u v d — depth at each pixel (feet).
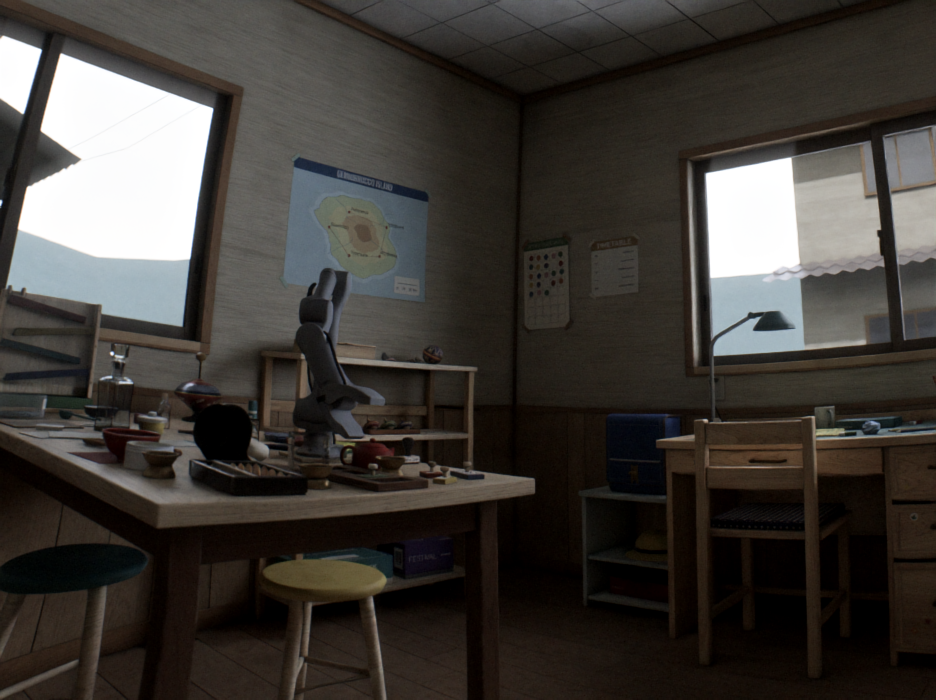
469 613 4.368
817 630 6.075
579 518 10.387
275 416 8.169
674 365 10.476
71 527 5.817
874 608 7.736
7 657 5.194
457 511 4.503
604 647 7.002
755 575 8.700
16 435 4.102
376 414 9.418
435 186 11.563
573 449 10.869
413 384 10.169
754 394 9.678
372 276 10.089
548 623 7.804
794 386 9.418
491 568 4.516
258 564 7.227
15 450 3.992
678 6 10.736
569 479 10.719
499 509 10.788
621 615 8.166
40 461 3.681
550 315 11.939
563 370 11.473
